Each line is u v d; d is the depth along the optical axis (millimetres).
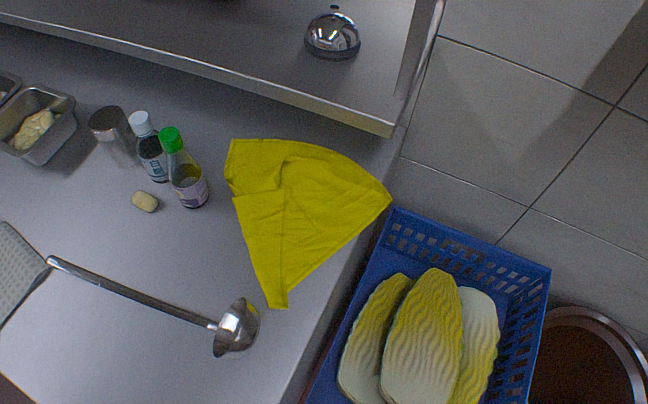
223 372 481
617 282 783
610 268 760
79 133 694
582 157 586
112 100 741
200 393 466
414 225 820
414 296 759
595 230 698
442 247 1010
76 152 669
